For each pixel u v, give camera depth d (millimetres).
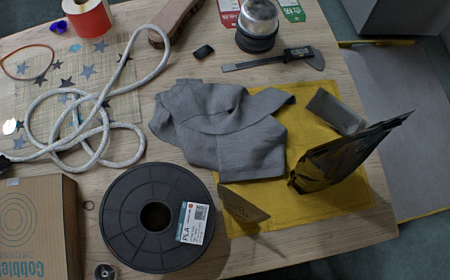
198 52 746
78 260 635
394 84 1648
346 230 650
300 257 641
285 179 677
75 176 694
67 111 708
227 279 1460
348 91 720
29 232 590
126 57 745
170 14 727
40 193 607
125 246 593
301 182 605
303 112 709
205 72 739
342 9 1783
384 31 1669
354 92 719
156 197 612
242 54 748
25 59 770
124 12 791
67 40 778
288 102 712
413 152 1555
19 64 768
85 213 675
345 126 689
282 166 664
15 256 580
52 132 700
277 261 641
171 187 613
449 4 1372
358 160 539
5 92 752
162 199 610
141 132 700
